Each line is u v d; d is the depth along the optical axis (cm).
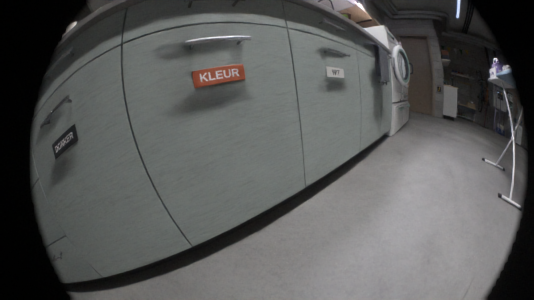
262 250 49.3
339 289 31.3
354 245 44.3
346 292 29.7
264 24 34.5
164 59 23.6
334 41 52.1
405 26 179.1
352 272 35.3
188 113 31.6
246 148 43.6
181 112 30.5
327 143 65.4
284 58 41.9
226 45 31.1
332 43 51.8
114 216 23.1
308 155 60.0
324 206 66.1
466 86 167.6
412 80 249.0
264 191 51.8
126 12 10.2
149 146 27.7
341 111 66.0
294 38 41.4
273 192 54.4
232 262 45.0
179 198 35.2
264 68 39.4
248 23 32.1
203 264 43.6
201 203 39.4
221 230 45.6
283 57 41.6
